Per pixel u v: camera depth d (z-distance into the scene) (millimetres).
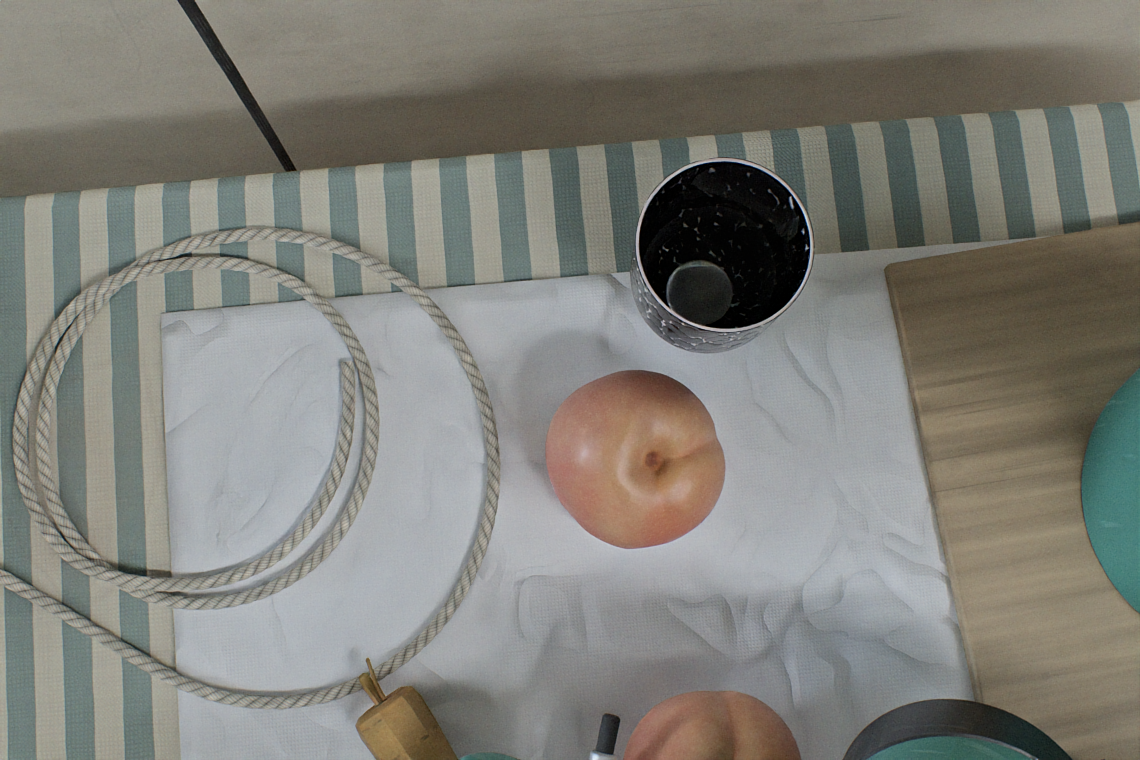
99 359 565
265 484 552
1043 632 531
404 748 505
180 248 565
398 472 553
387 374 559
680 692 538
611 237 571
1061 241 556
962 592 534
